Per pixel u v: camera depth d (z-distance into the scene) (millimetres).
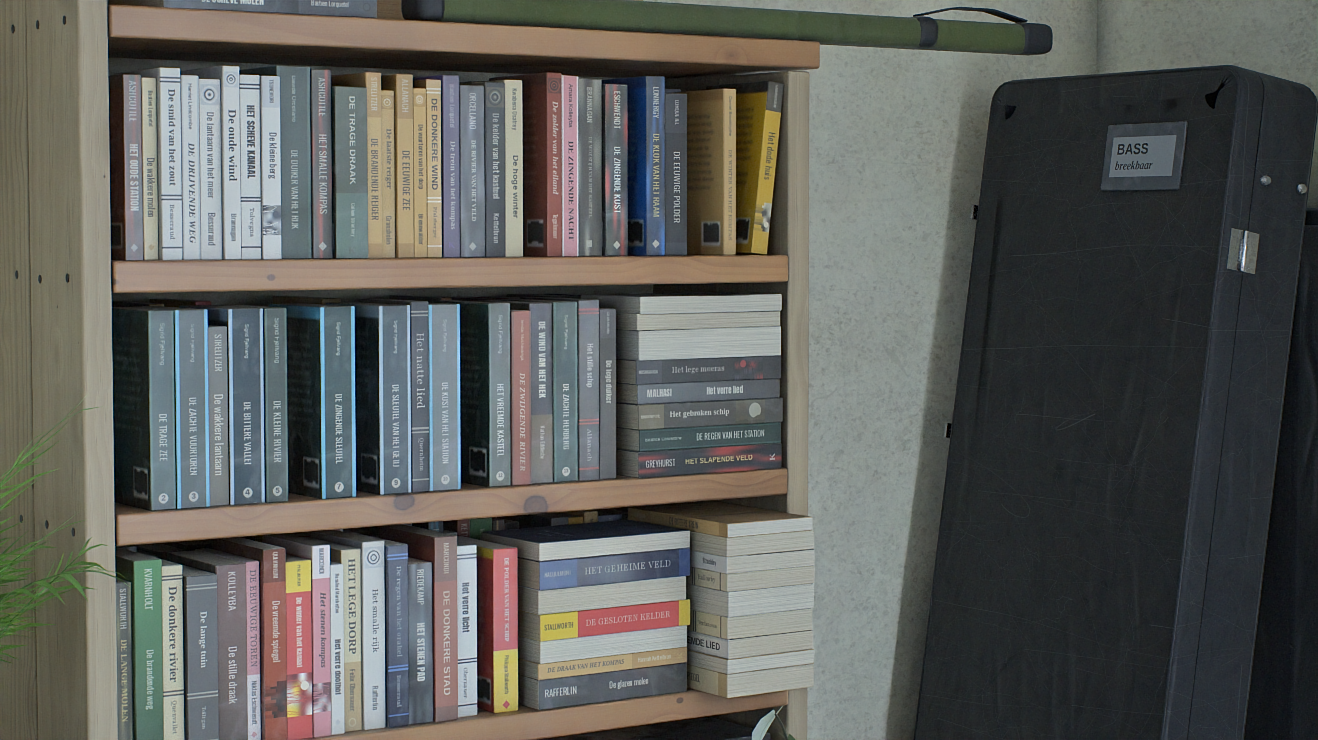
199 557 2276
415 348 2323
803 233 2566
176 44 2218
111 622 2159
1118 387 2754
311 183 2262
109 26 2131
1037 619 2816
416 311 2322
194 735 2214
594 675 2446
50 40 2168
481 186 2357
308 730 2281
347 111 2269
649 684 2483
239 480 2230
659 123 2470
